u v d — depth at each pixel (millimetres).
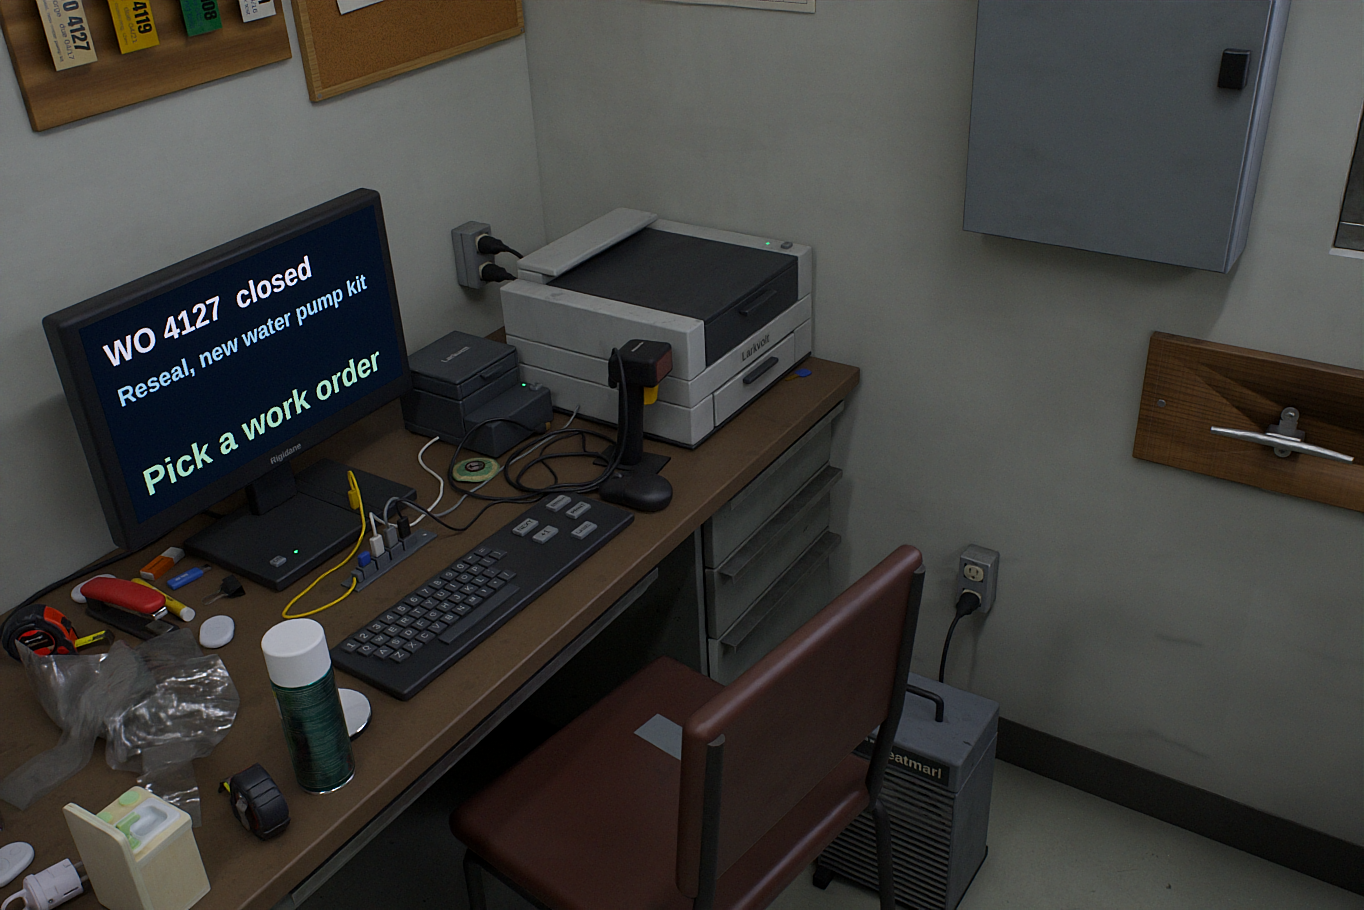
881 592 1419
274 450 1721
